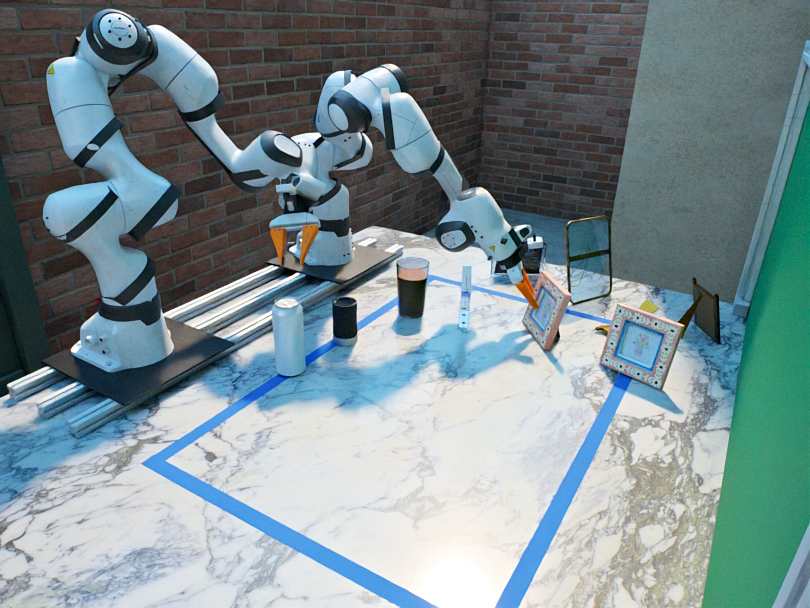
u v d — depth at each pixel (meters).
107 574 0.826
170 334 1.389
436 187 4.729
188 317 1.541
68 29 1.961
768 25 1.928
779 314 0.852
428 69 4.175
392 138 1.368
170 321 1.453
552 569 0.851
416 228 4.594
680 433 1.145
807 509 0.379
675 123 2.174
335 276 1.731
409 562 0.859
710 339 1.499
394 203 4.192
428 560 0.862
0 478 0.993
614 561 0.865
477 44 4.789
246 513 0.938
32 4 1.844
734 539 0.671
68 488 0.977
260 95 2.812
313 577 0.831
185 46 1.252
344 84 1.448
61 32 1.943
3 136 1.861
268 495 0.975
